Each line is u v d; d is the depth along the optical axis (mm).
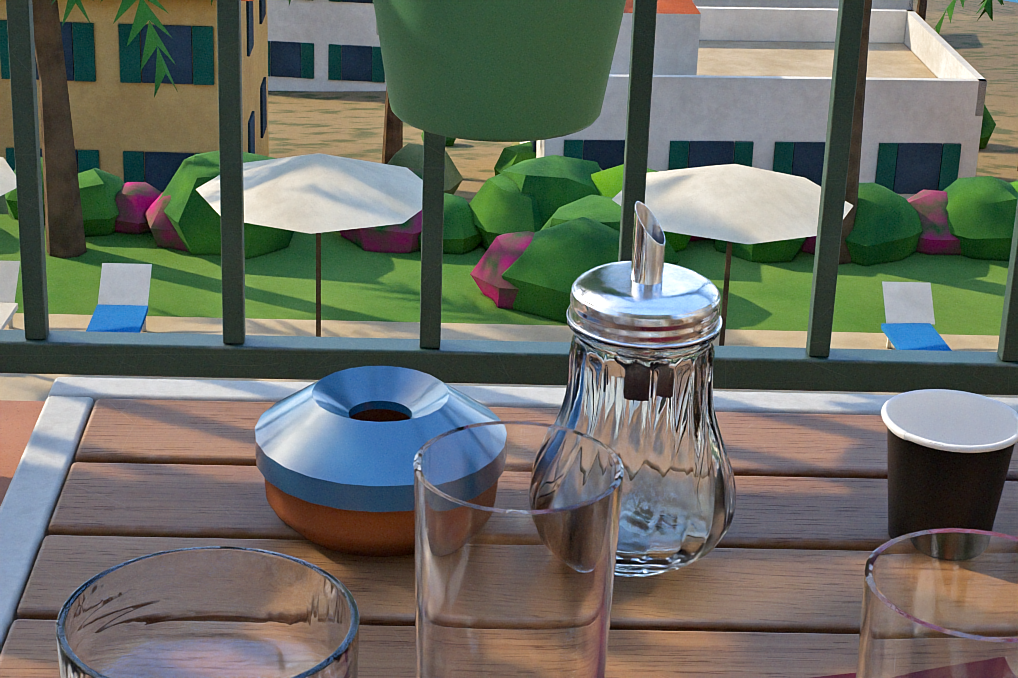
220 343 1204
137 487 969
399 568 907
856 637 867
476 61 984
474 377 1211
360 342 1213
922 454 911
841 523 960
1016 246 1193
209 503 957
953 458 906
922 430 959
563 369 1210
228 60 1141
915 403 954
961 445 902
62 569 896
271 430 920
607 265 893
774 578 910
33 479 975
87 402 1055
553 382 1213
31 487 967
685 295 864
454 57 986
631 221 1181
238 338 1202
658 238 877
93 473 980
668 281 877
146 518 941
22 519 938
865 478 1013
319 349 1203
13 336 1203
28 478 976
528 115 1001
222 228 1177
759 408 1077
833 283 1198
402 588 891
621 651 850
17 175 1162
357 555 916
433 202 1174
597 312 860
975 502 918
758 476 1002
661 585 901
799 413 1077
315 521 903
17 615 867
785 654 852
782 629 877
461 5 971
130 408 1048
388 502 889
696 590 898
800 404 1083
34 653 833
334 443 898
